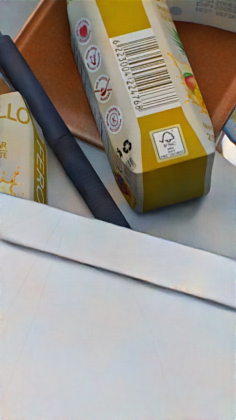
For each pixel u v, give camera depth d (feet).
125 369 0.815
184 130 1.393
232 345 0.821
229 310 0.834
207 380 0.810
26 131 1.446
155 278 0.850
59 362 0.819
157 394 0.806
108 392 0.808
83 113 1.581
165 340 0.824
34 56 1.626
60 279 0.848
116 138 1.412
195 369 0.814
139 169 1.383
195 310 0.834
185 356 0.818
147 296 0.840
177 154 1.388
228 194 1.547
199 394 0.805
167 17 1.491
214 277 0.849
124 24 1.461
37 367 0.818
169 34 1.470
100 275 0.849
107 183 1.560
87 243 0.864
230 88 1.593
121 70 1.430
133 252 0.860
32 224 0.873
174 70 1.429
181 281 0.848
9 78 1.581
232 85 1.595
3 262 0.856
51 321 0.834
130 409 0.802
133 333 0.827
